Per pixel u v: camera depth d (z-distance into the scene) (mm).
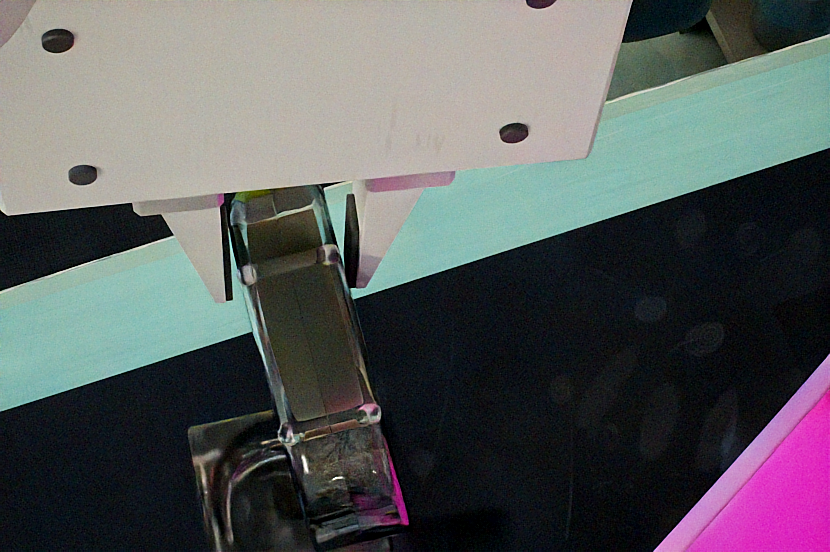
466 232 627
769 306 605
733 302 606
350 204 459
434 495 582
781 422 429
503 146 399
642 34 924
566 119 392
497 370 598
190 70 355
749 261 611
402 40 357
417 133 389
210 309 617
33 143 370
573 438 588
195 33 344
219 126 375
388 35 354
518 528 577
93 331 615
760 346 599
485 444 588
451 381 597
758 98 645
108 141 374
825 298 605
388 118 382
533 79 376
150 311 617
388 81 369
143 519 580
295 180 399
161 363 601
